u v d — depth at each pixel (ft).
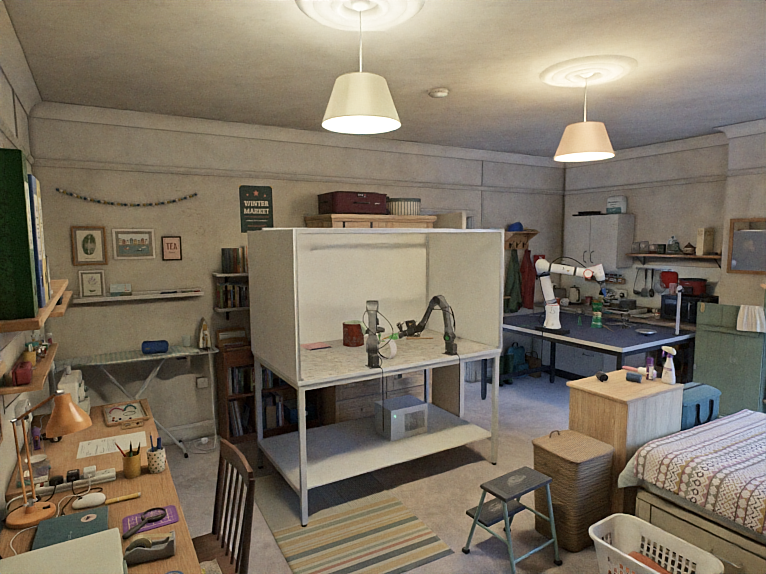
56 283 5.848
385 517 10.046
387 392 14.952
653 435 9.703
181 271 13.540
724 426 9.814
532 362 19.956
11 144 8.909
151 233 13.031
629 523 8.626
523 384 19.037
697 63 9.231
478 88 10.702
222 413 13.818
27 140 11.240
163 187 13.124
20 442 7.791
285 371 9.870
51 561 4.270
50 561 4.271
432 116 13.166
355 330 12.252
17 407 7.529
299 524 9.821
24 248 3.232
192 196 13.466
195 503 10.646
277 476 11.802
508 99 11.577
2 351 6.884
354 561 8.689
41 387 6.606
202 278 13.838
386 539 9.315
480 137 16.000
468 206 18.479
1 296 3.194
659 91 11.012
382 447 11.665
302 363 10.720
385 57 8.819
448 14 7.128
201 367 14.040
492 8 6.950
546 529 9.331
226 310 13.610
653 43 8.255
